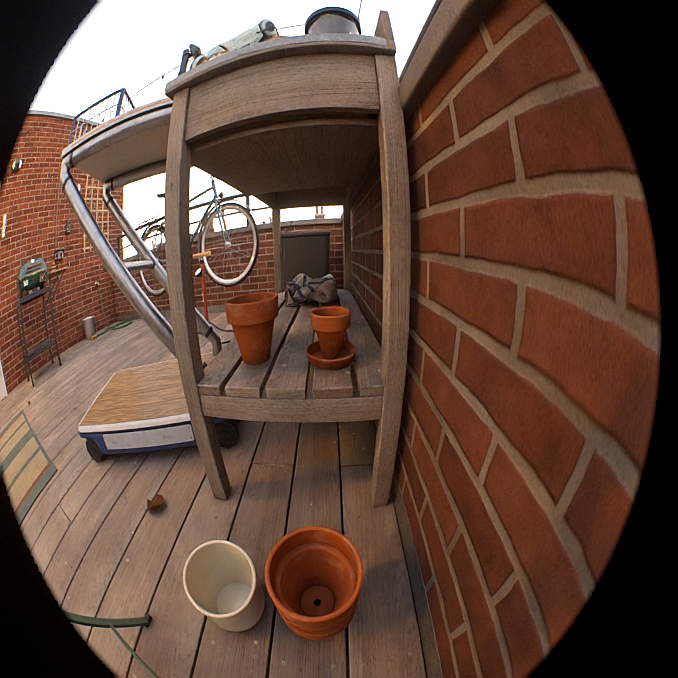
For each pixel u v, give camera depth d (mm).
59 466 336
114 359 1362
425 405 374
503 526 129
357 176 716
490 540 142
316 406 455
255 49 277
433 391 343
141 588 220
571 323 83
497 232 169
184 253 404
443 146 246
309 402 453
